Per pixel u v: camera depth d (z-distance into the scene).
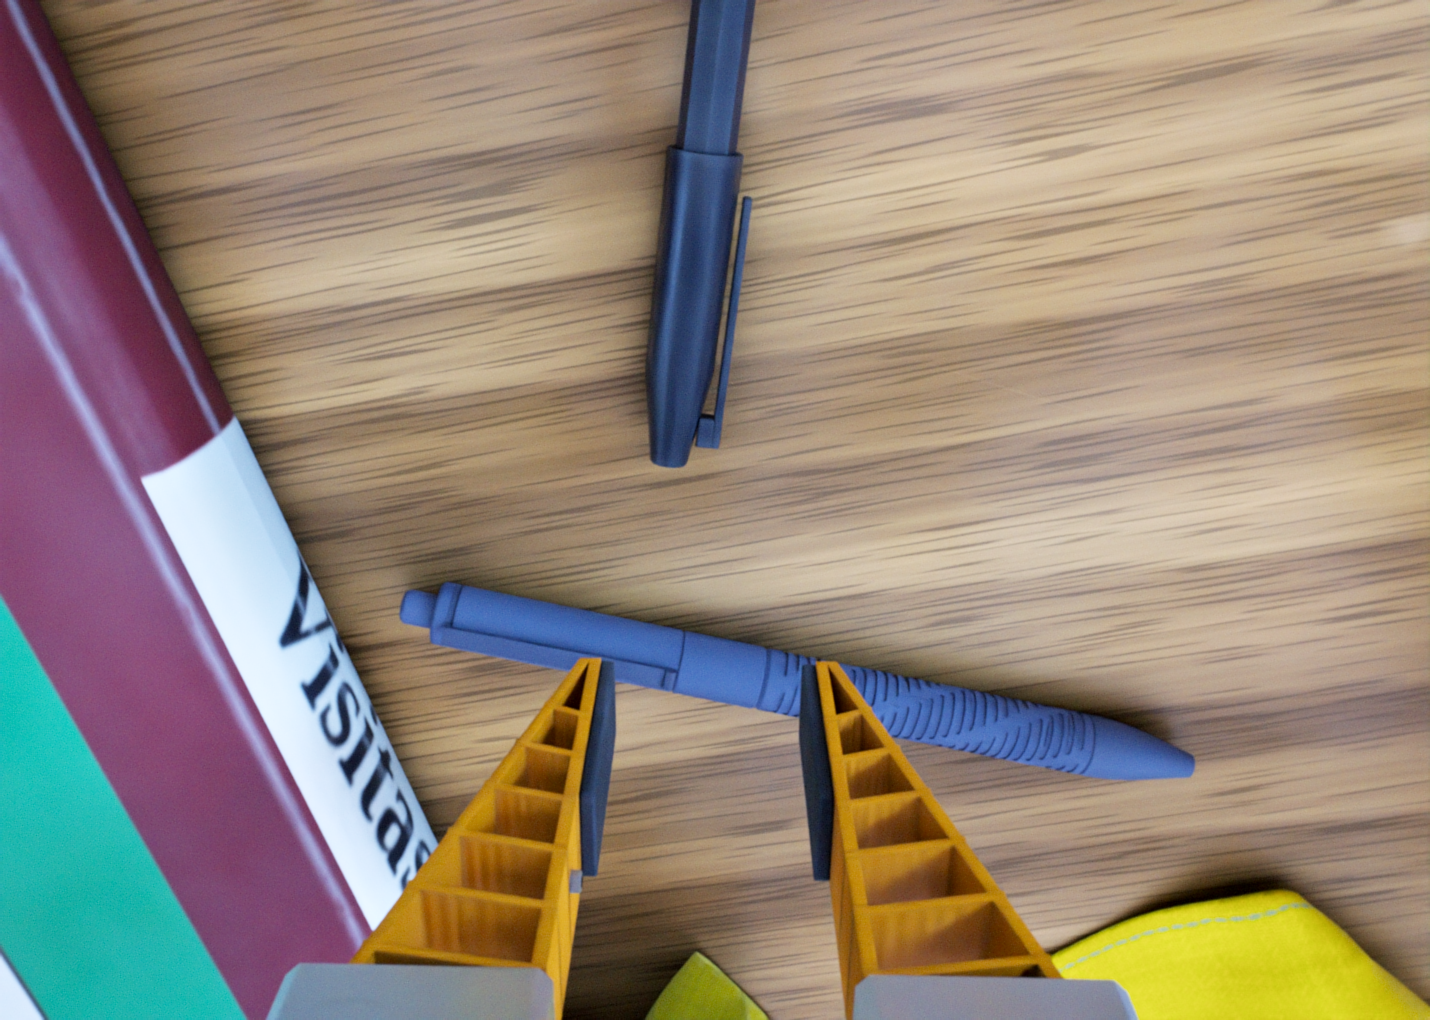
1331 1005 0.230
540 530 0.215
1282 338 0.199
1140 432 0.206
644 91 0.187
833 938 0.248
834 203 0.193
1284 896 0.234
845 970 0.135
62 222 0.171
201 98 0.189
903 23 0.182
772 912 0.246
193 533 0.186
